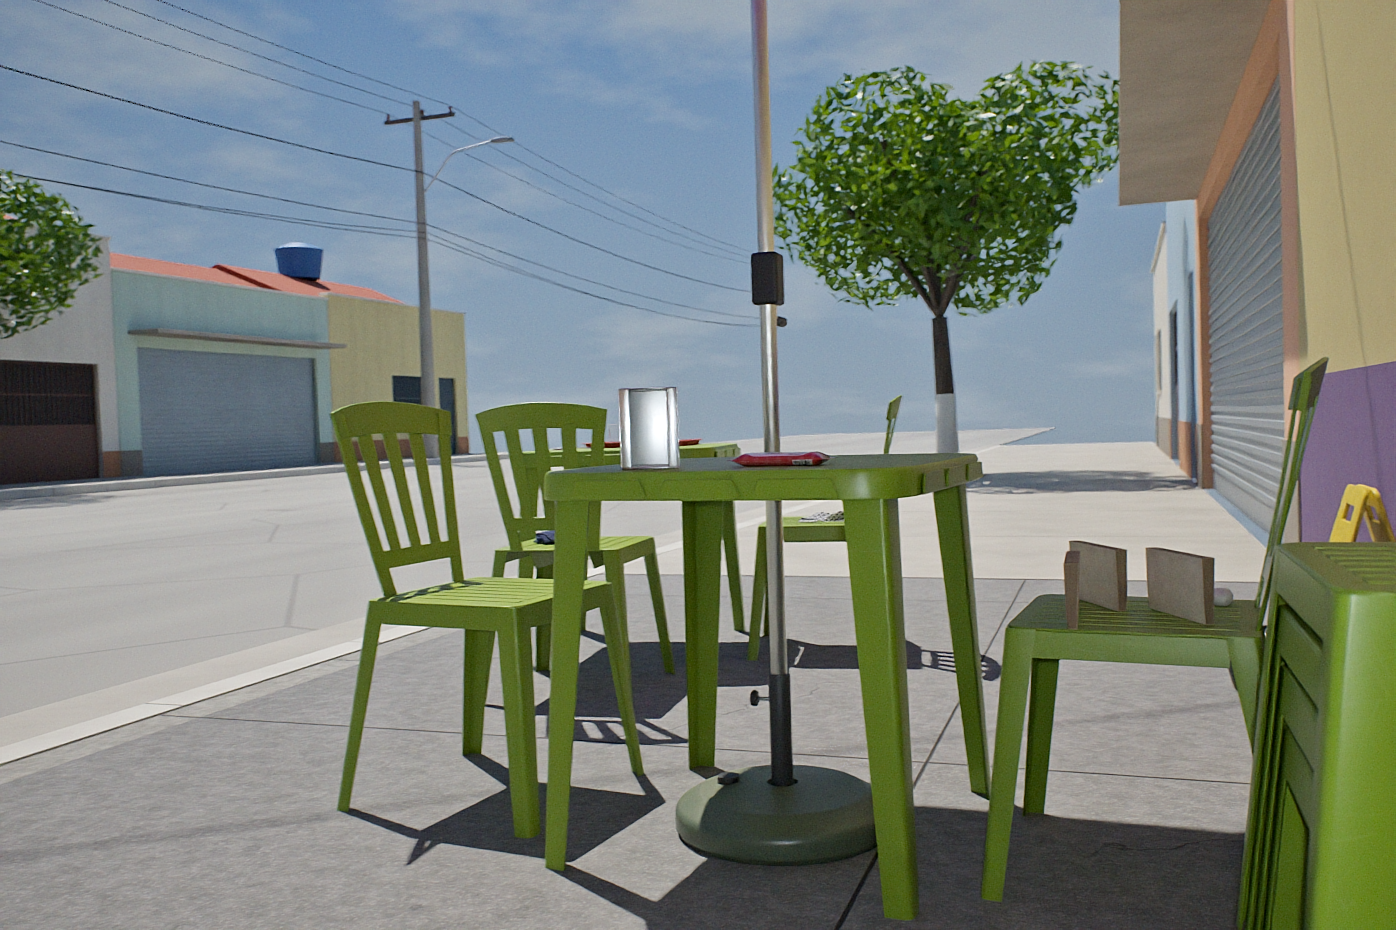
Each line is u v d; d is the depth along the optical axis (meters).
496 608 2.368
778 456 2.061
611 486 2.044
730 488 1.954
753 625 3.951
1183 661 1.847
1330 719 0.966
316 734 3.166
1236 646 1.817
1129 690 3.363
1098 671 3.619
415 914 1.965
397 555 2.625
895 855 1.886
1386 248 3.513
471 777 2.725
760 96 2.264
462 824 2.403
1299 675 1.149
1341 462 4.287
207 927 1.945
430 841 2.311
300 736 3.151
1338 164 4.234
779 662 2.296
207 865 2.226
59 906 2.057
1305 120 4.937
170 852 2.303
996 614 4.697
